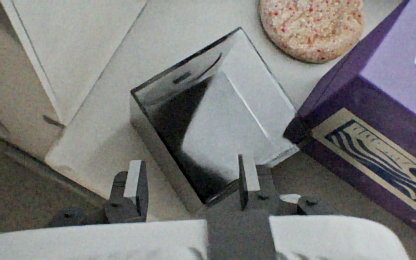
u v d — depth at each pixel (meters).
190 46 0.440
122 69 0.431
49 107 0.383
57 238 0.118
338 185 0.436
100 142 0.420
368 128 0.334
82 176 0.415
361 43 0.356
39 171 0.857
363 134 0.345
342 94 0.317
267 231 0.115
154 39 0.438
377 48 0.294
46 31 0.284
